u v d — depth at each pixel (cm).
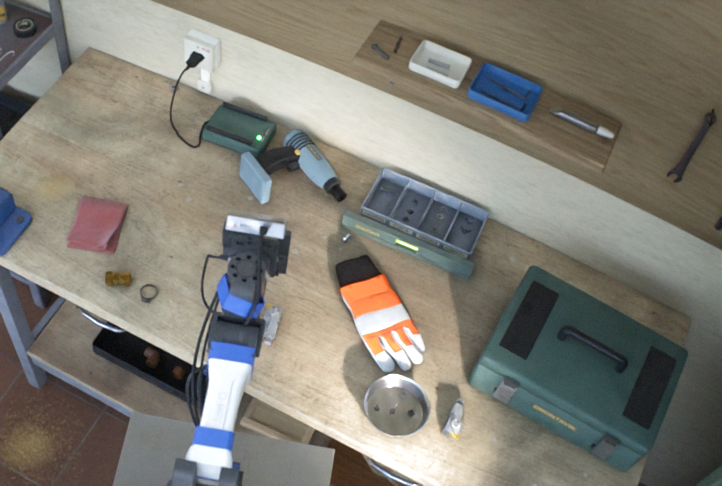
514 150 171.0
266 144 197.2
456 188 189.2
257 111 204.2
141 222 190.4
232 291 127.0
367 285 179.0
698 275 168.2
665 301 179.6
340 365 173.9
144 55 208.8
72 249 187.4
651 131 146.2
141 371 239.6
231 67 196.4
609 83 143.5
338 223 189.8
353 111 187.3
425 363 173.9
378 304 176.5
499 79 152.9
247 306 128.8
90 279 183.8
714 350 182.0
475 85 152.0
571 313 165.4
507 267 184.3
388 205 191.6
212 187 194.6
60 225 190.4
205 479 133.2
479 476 162.7
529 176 174.3
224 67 197.6
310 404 170.1
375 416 167.4
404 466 164.1
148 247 187.3
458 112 169.2
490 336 176.5
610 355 157.0
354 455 231.3
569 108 150.1
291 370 173.5
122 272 184.5
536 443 165.6
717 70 128.4
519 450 165.0
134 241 188.1
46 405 267.9
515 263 184.8
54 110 206.2
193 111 205.3
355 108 186.3
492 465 163.7
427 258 183.8
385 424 166.6
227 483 119.9
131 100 207.3
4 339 278.7
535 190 176.4
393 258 185.5
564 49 143.3
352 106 186.3
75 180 196.1
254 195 193.5
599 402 156.6
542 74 150.4
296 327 177.9
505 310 167.2
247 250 137.6
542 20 141.1
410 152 188.1
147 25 199.2
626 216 167.6
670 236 164.7
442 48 154.4
